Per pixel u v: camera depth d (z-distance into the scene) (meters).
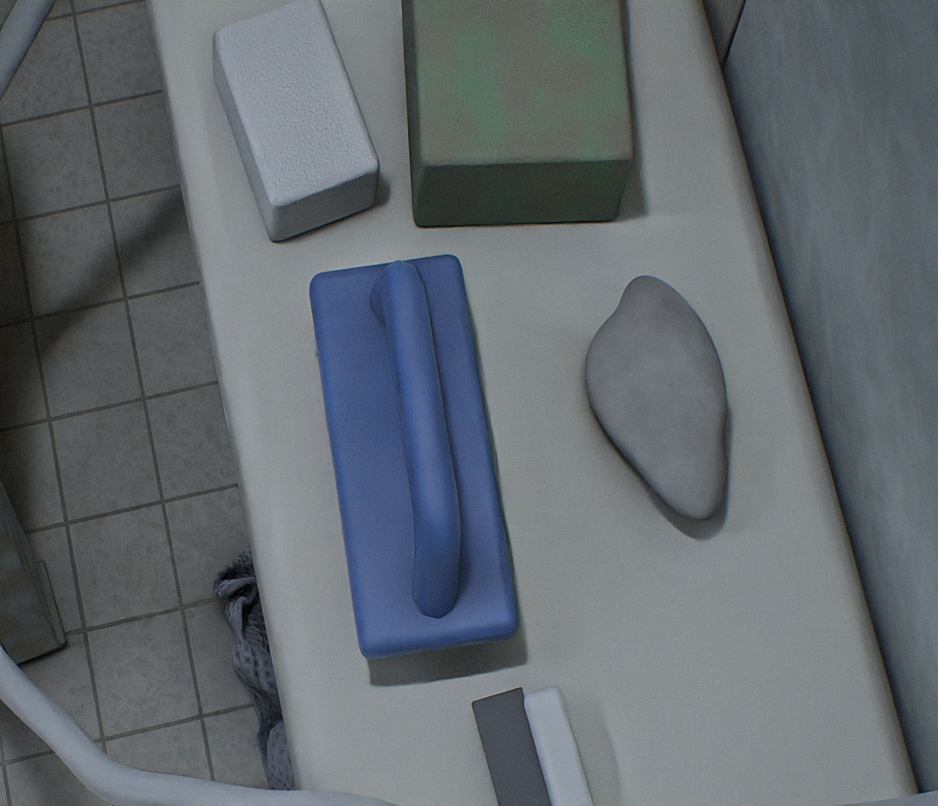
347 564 0.847
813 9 0.840
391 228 0.918
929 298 0.778
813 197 0.872
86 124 1.270
